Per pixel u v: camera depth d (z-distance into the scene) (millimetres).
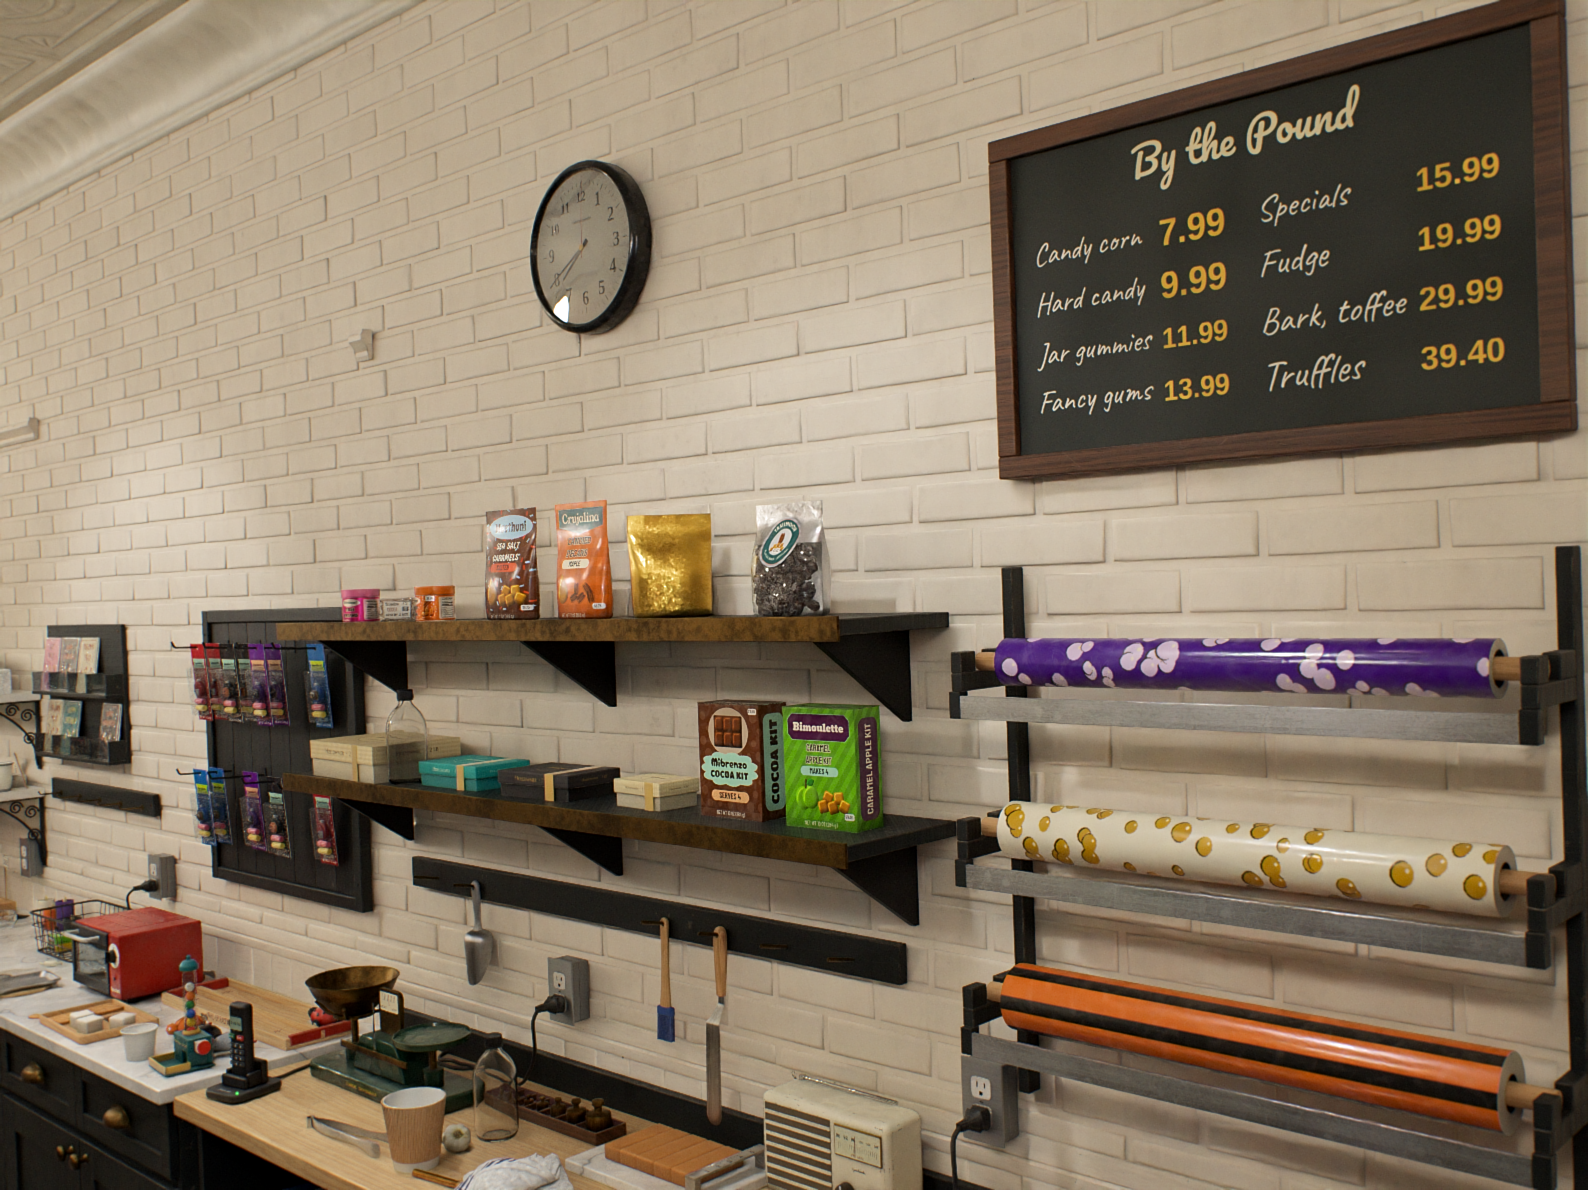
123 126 3916
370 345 3183
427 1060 2818
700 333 2501
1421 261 1668
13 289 4567
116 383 4080
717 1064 2444
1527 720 1477
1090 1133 2027
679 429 2540
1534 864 1630
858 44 2239
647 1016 2649
